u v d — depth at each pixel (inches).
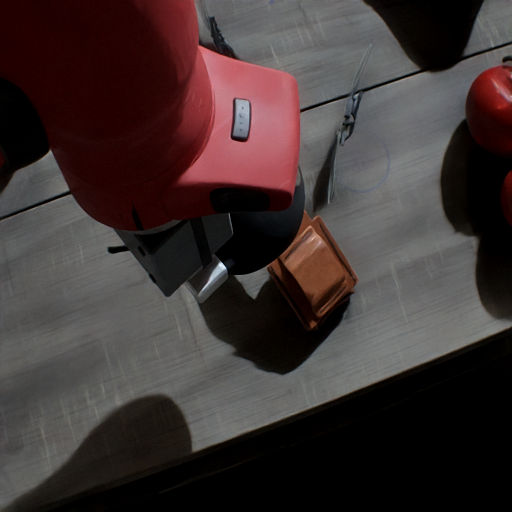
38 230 30.55
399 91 32.21
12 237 30.47
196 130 18.09
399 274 30.57
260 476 58.27
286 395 29.47
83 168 17.76
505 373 60.36
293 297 28.88
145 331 29.84
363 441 59.01
